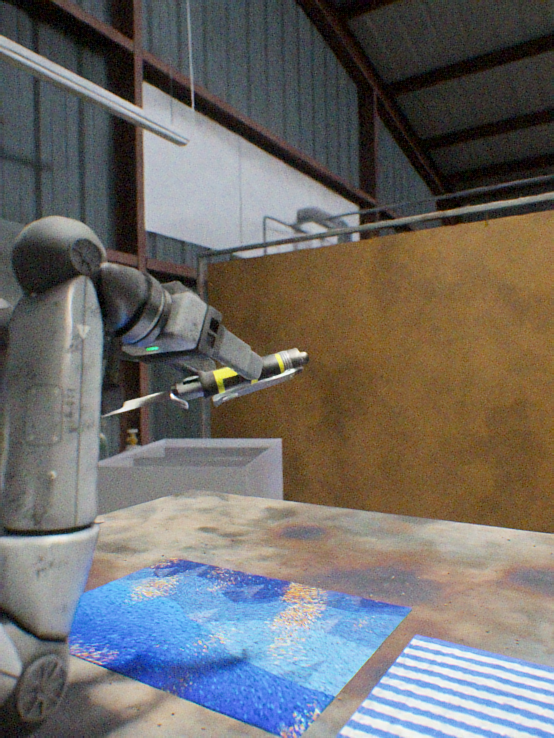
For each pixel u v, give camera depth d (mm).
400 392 2323
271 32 5301
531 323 2058
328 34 6129
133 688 577
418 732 491
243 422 2753
